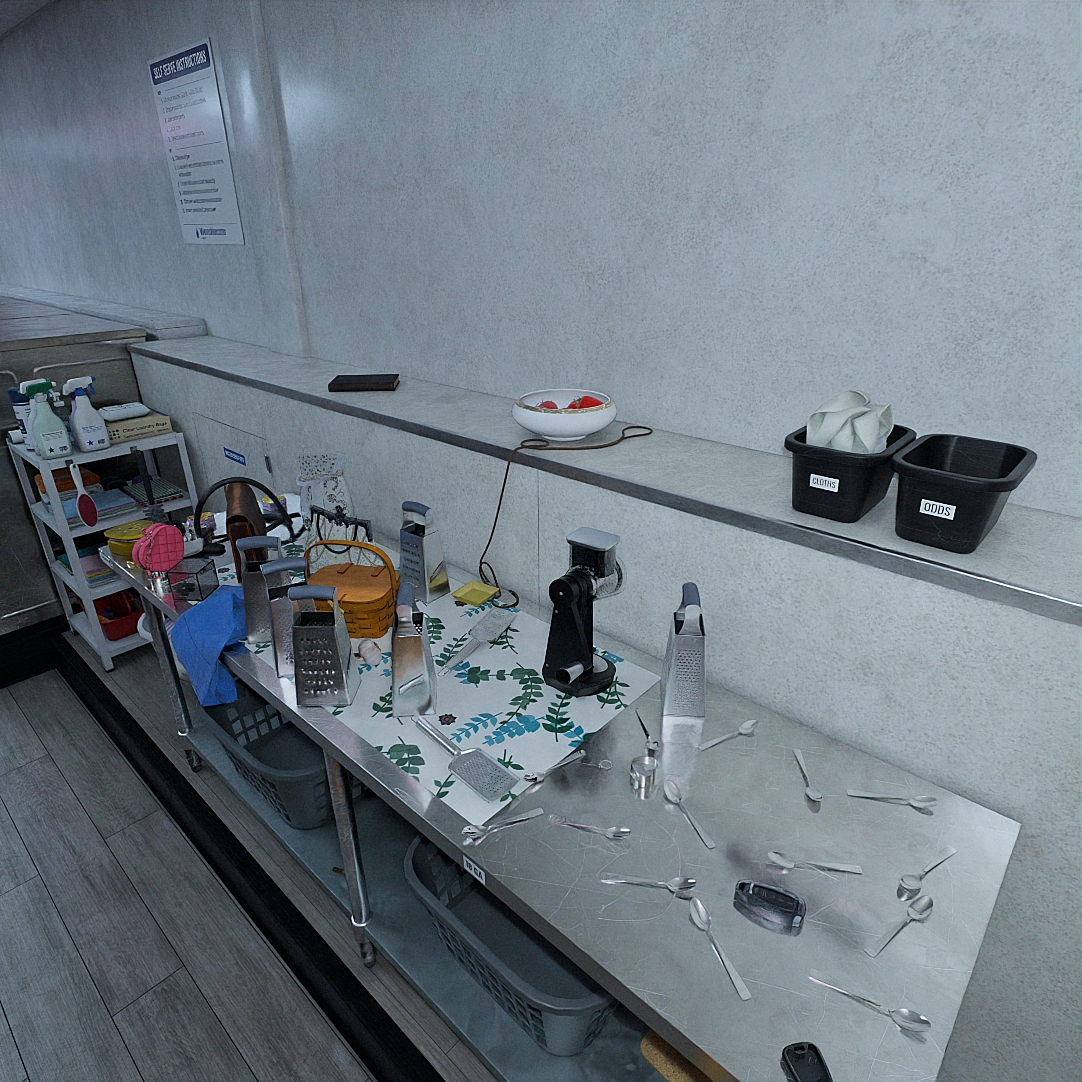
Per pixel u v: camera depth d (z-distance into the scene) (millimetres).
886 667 1106
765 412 1479
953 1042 1242
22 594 2949
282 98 2274
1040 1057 1137
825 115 1228
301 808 1810
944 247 1169
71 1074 1611
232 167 2615
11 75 3884
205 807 2154
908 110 1144
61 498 2722
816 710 1219
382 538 1990
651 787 1102
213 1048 1660
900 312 1245
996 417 1195
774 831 1021
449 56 1753
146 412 2770
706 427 1587
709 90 1349
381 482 1950
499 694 1322
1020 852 1053
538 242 1747
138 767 2509
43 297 4233
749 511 1190
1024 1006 1128
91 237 3831
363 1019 1575
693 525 1273
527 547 1610
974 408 1214
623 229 1572
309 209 2365
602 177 1567
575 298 1724
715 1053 747
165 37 2648
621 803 1072
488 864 971
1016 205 1088
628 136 1493
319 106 2159
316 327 2568
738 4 1266
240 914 1984
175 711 2181
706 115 1368
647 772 1107
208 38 2444
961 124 1103
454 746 1162
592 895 925
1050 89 1020
